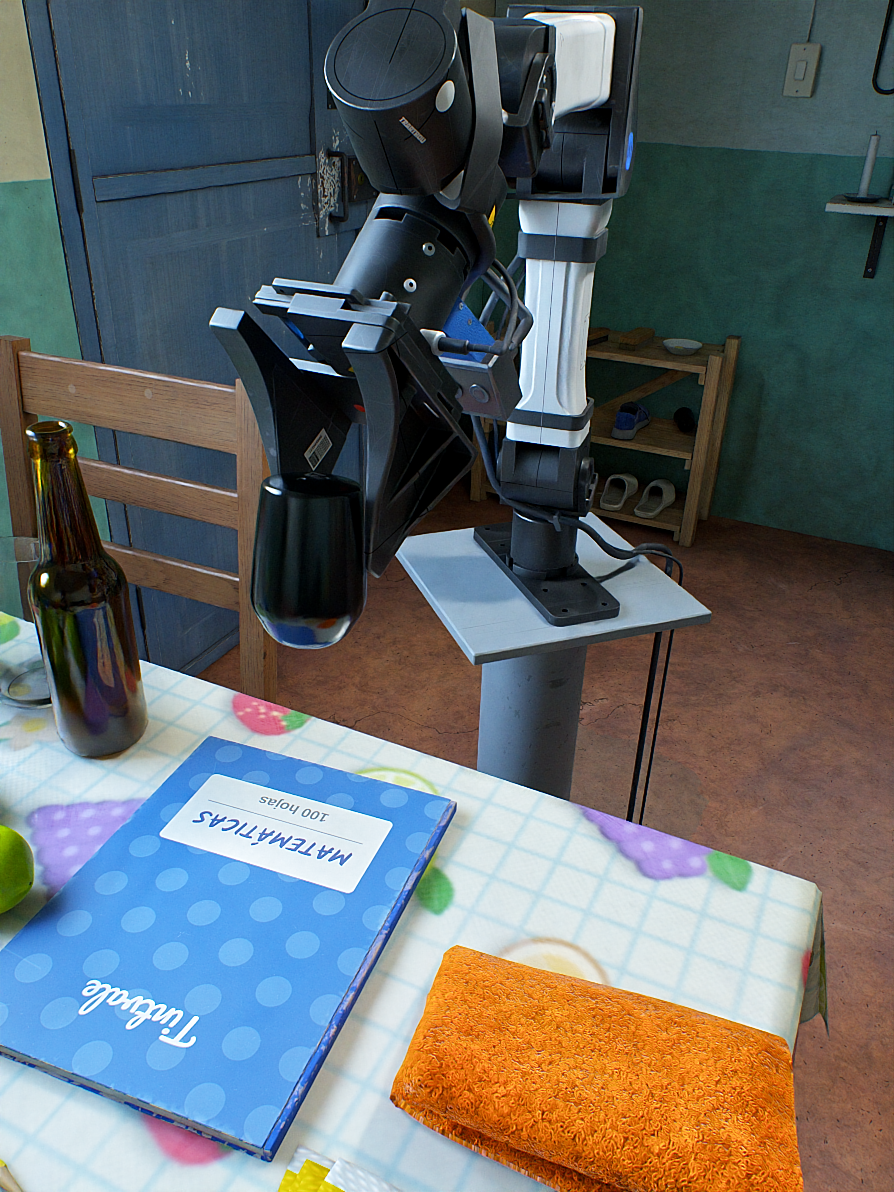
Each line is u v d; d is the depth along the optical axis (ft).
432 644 7.356
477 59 1.393
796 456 9.047
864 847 5.547
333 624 1.501
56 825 1.974
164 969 1.633
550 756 3.222
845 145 7.806
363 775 2.140
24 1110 1.442
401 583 8.208
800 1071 4.288
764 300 8.578
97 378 3.682
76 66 4.757
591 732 6.434
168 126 5.396
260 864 1.852
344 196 6.819
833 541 9.206
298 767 2.110
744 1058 1.439
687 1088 1.387
